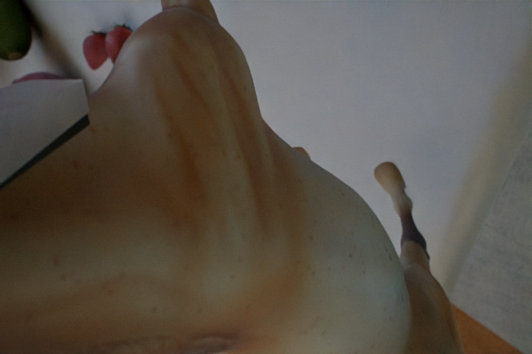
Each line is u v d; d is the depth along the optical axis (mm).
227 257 83
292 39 263
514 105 200
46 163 70
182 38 89
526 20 178
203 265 81
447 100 215
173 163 81
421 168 243
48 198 68
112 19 392
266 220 91
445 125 222
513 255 1149
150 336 77
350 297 104
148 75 84
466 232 253
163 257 76
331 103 265
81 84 67
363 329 106
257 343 98
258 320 93
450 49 203
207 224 82
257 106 102
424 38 209
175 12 94
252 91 102
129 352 74
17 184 66
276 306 95
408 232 197
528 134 988
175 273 78
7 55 486
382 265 111
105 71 447
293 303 97
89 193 72
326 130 278
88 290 68
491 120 206
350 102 255
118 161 78
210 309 84
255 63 294
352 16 229
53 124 60
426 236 262
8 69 656
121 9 375
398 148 247
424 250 193
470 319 1346
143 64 85
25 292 61
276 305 95
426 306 135
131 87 84
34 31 524
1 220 62
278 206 96
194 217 81
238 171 87
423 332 122
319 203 106
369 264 108
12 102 55
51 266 64
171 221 78
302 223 99
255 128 98
